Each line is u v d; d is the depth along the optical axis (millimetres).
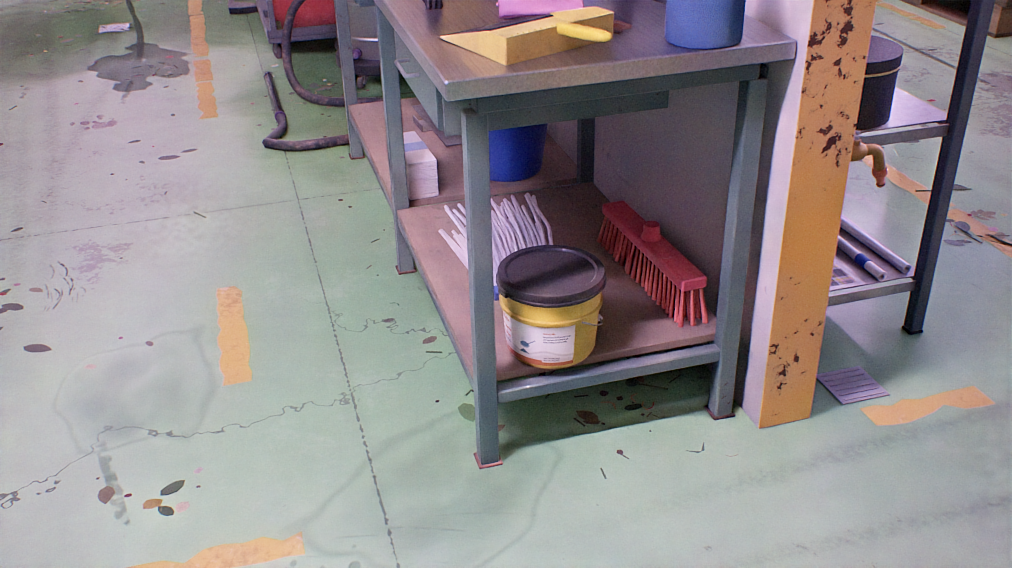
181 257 2967
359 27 4118
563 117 1982
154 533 1977
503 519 1986
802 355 2141
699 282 2168
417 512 2008
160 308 2717
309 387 2386
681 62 1771
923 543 1909
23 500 2070
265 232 3097
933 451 2137
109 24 5173
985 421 2221
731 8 1753
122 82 4370
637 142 2617
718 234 2250
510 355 2125
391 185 2741
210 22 5175
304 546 1935
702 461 2123
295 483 2092
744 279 2081
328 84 4293
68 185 3434
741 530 1946
